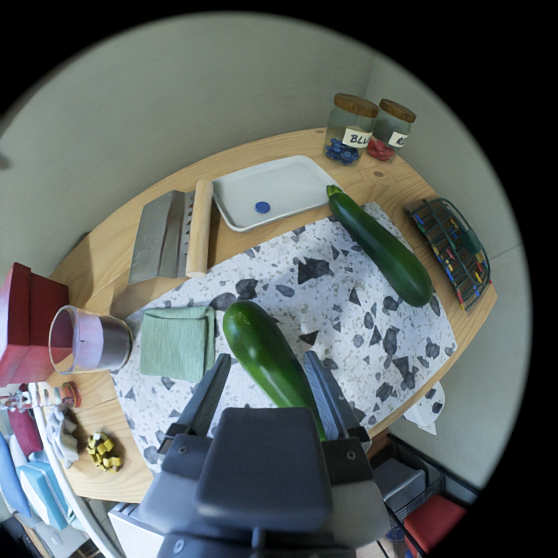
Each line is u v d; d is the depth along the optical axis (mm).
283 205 215
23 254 228
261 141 259
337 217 182
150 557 139
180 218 226
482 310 120
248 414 51
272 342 143
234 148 266
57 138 111
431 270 159
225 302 208
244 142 270
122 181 250
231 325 151
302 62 104
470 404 193
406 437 525
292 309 193
